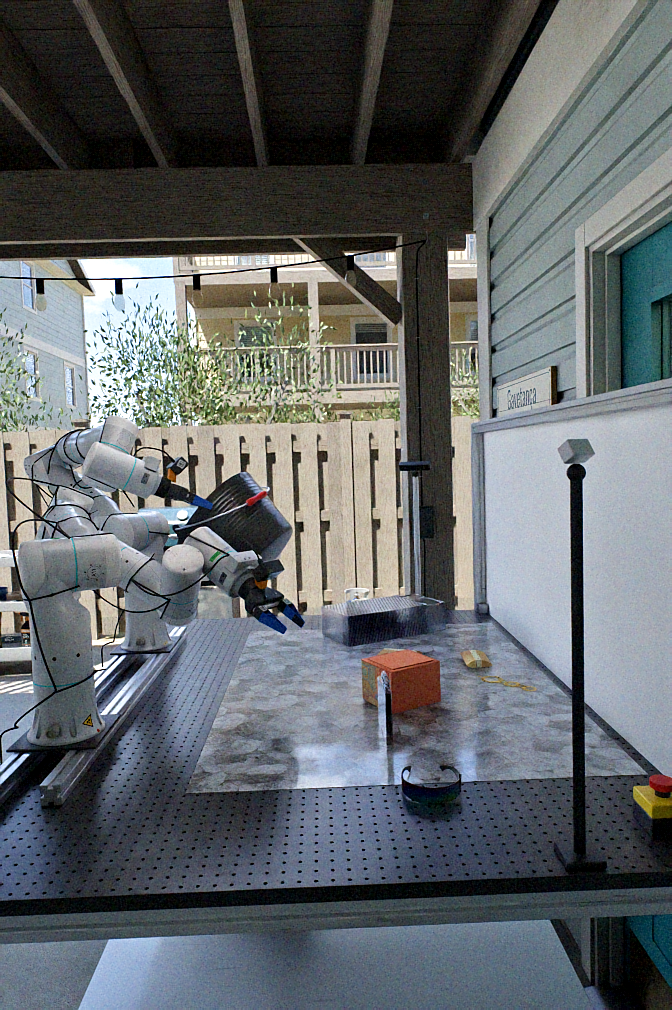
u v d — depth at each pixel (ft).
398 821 3.882
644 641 4.528
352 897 3.325
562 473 5.959
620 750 4.695
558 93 6.300
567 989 5.301
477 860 3.487
